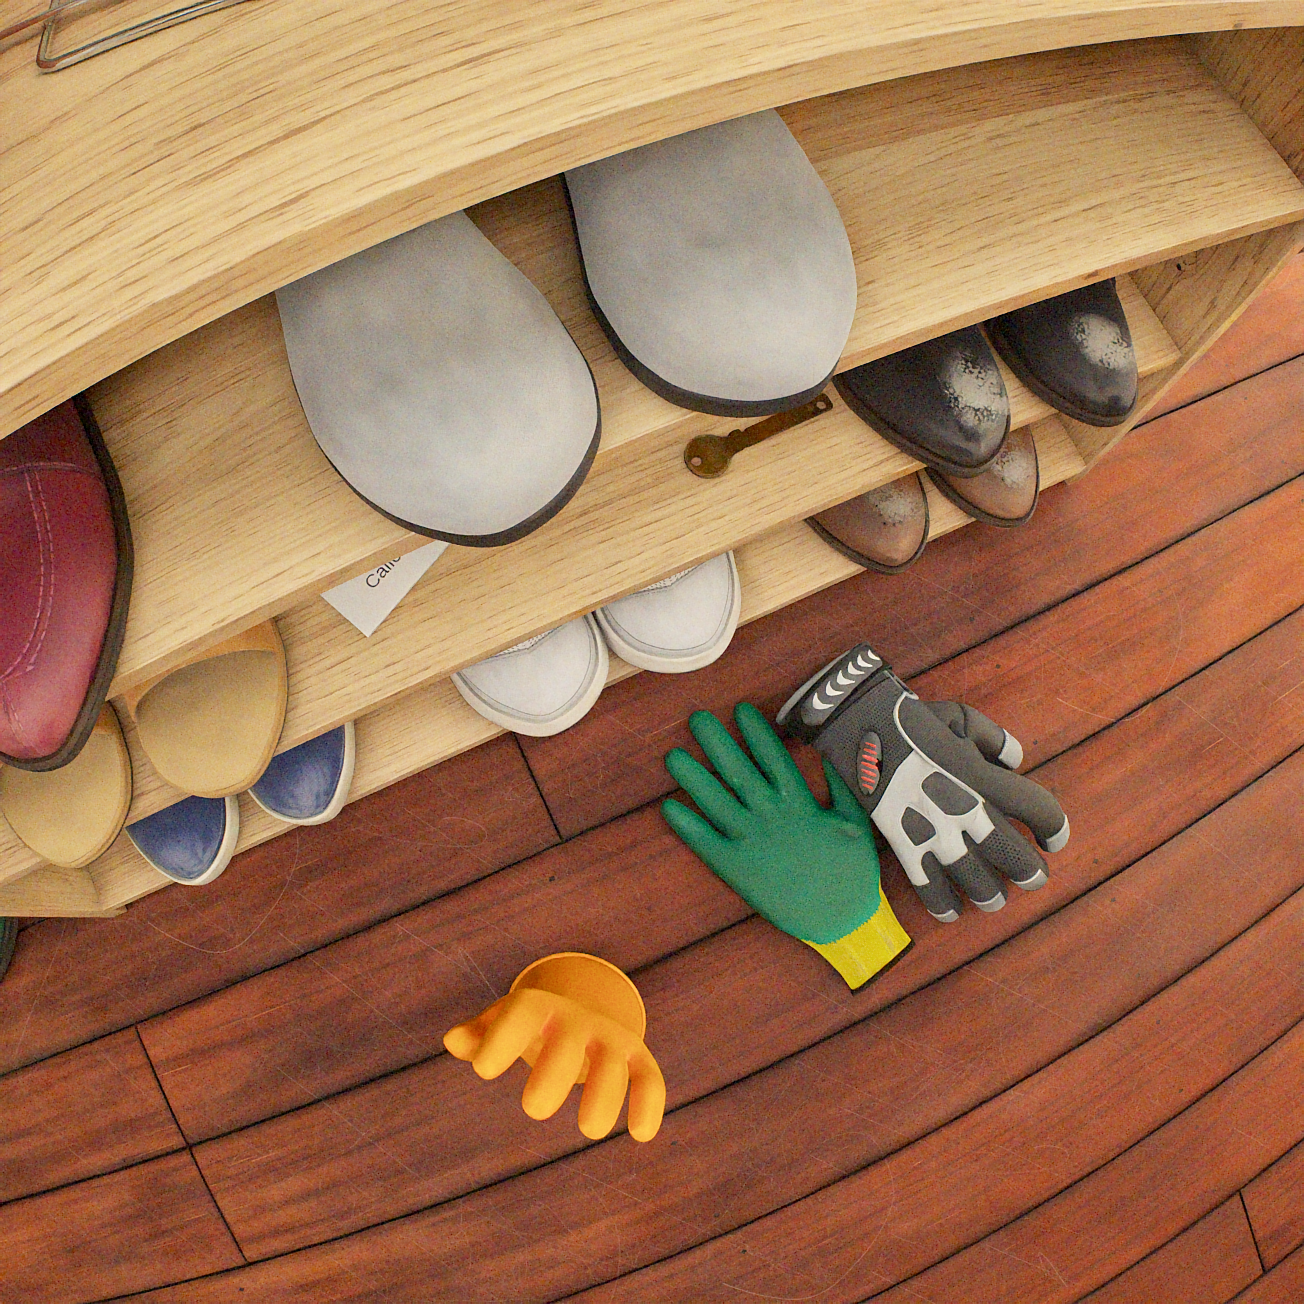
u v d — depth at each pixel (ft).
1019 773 2.596
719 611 2.356
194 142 0.645
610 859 2.539
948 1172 2.361
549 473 1.143
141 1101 2.369
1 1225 2.254
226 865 2.326
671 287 1.142
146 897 2.496
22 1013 2.410
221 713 1.771
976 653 2.663
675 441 1.942
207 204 0.630
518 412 1.102
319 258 0.661
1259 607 2.704
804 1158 2.374
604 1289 2.290
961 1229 2.323
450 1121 2.388
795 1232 2.328
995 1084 2.413
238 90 0.657
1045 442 2.638
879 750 2.375
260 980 2.456
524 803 2.568
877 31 0.672
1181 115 1.432
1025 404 1.974
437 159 0.636
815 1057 2.433
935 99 1.410
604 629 2.443
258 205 0.629
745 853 2.469
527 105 0.648
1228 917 2.504
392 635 1.855
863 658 2.441
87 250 0.624
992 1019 2.452
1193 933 2.496
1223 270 1.752
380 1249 2.302
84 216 0.632
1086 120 1.414
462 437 1.086
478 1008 2.453
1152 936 2.496
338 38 0.668
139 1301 2.229
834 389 1.972
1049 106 1.417
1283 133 1.389
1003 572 2.712
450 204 0.673
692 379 1.200
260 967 2.466
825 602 2.687
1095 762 2.601
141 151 0.645
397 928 2.494
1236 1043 2.423
